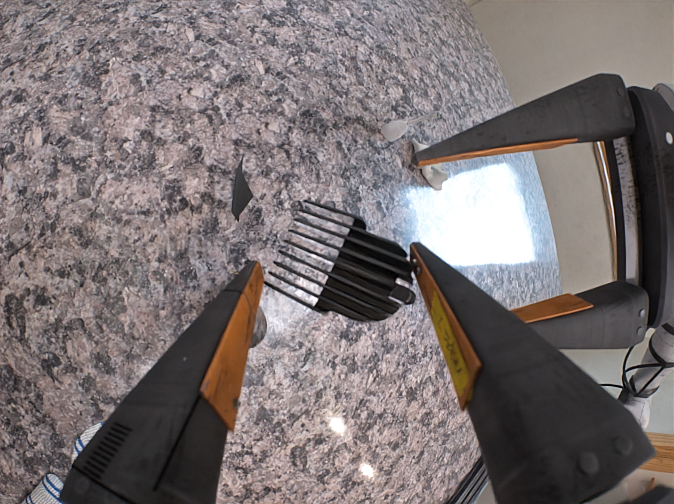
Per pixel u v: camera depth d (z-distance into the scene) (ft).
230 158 0.912
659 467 1.522
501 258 1.955
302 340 1.014
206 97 0.867
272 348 0.947
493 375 0.202
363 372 1.157
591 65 2.563
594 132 0.317
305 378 1.005
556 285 2.879
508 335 0.231
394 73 1.442
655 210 0.305
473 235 1.730
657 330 1.176
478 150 0.368
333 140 1.161
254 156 0.962
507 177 2.172
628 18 1.838
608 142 0.387
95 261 0.655
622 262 0.410
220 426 0.239
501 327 0.242
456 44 1.988
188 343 0.273
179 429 0.184
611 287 0.389
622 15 1.878
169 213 0.791
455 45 1.972
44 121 0.554
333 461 1.035
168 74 0.787
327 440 1.030
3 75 0.439
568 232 3.814
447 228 1.564
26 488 0.387
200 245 0.841
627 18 1.849
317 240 0.425
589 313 0.356
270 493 0.866
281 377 0.954
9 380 0.450
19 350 0.487
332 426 1.050
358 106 1.260
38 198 0.555
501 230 1.991
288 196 1.027
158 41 0.759
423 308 1.396
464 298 0.293
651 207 0.313
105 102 0.669
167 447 0.166
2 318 0.465
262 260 0.955
